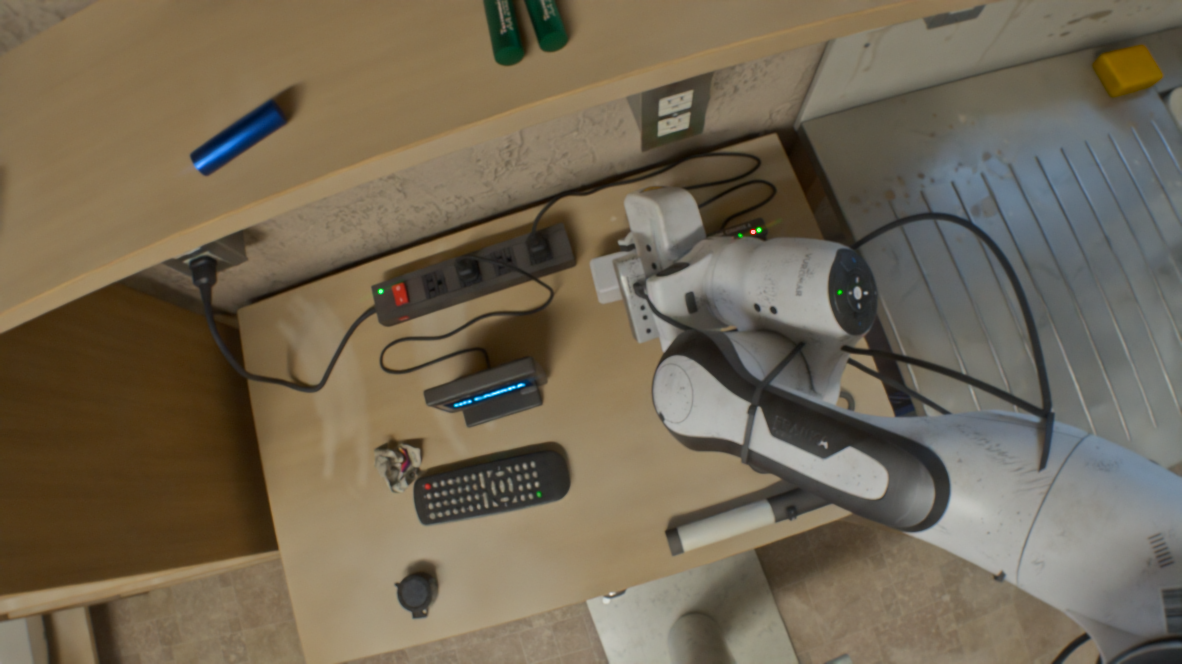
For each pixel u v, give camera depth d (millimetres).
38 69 329
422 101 288
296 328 828
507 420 771
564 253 778
